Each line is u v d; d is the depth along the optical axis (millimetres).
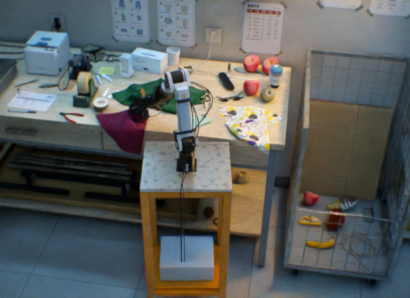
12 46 3460
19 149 3789
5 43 3494
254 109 2984
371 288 3237
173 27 3309
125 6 3276
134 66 3270
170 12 3257
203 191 2524
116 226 3575
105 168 3614
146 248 2733
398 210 3286
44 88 3108
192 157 2563
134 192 3485
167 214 3312
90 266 3323
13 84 3134
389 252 3144
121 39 3406
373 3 3054
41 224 3576
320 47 3249
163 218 3324
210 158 2684
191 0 3195
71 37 3448
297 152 3220
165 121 2890
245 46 3314
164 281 2969
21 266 3313
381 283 3266
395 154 3579
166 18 3282
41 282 3226
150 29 3339
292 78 3393
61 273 3279
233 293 3192
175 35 3338
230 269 3325
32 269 3297
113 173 3618
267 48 3301
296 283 3255
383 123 3353
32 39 3199
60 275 3267
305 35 3220
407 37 3139
